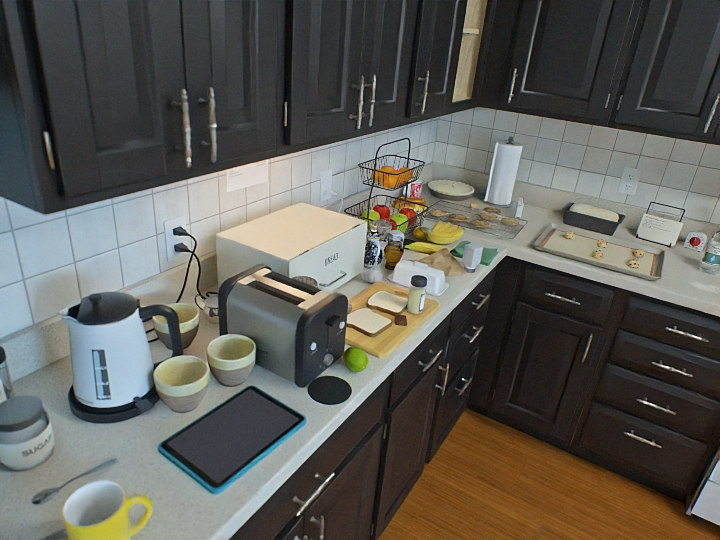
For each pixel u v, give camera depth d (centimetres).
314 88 120.6
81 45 72.7
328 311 114.1
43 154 74.4
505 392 228.3
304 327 108.3
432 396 177.1
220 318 121.8
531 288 205.6
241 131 104.0
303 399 113.3
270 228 151.4
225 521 85.0
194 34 87.8
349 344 133.1
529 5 198.6
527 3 198.8
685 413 190.6
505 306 216.4
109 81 77.8
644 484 218.7
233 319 119.7
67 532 73.4
